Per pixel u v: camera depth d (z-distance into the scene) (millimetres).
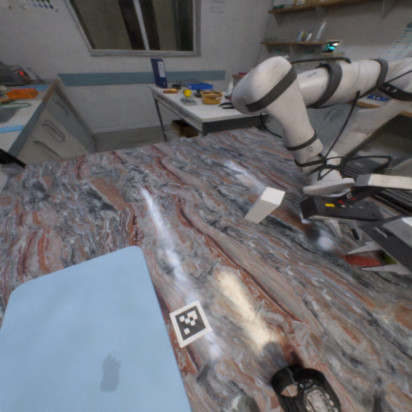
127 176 540
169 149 687
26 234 369
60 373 213
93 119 2436
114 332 244
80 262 324
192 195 478
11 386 204
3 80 1437
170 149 687
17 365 217
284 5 1825
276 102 262
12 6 1397
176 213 425
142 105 2529
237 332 250
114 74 2055
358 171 536
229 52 2345
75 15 1623
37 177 525
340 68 276
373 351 237
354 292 295
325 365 226
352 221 308
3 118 1046
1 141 669
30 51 1647
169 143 729
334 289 298
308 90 306
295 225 404
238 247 356
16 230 376
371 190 266
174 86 1642
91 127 2526
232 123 1104
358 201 320
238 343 241
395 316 269
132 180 524
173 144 723
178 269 318
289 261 335
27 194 466
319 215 311
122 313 261
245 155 663
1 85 1468
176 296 284
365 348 240
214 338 244
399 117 1497
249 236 378
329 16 1665
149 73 2188
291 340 244
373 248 249
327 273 319
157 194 478
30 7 1432
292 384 212
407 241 160
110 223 397
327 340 245
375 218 294
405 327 259
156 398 199
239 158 644
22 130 762
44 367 216
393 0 1282
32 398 197
